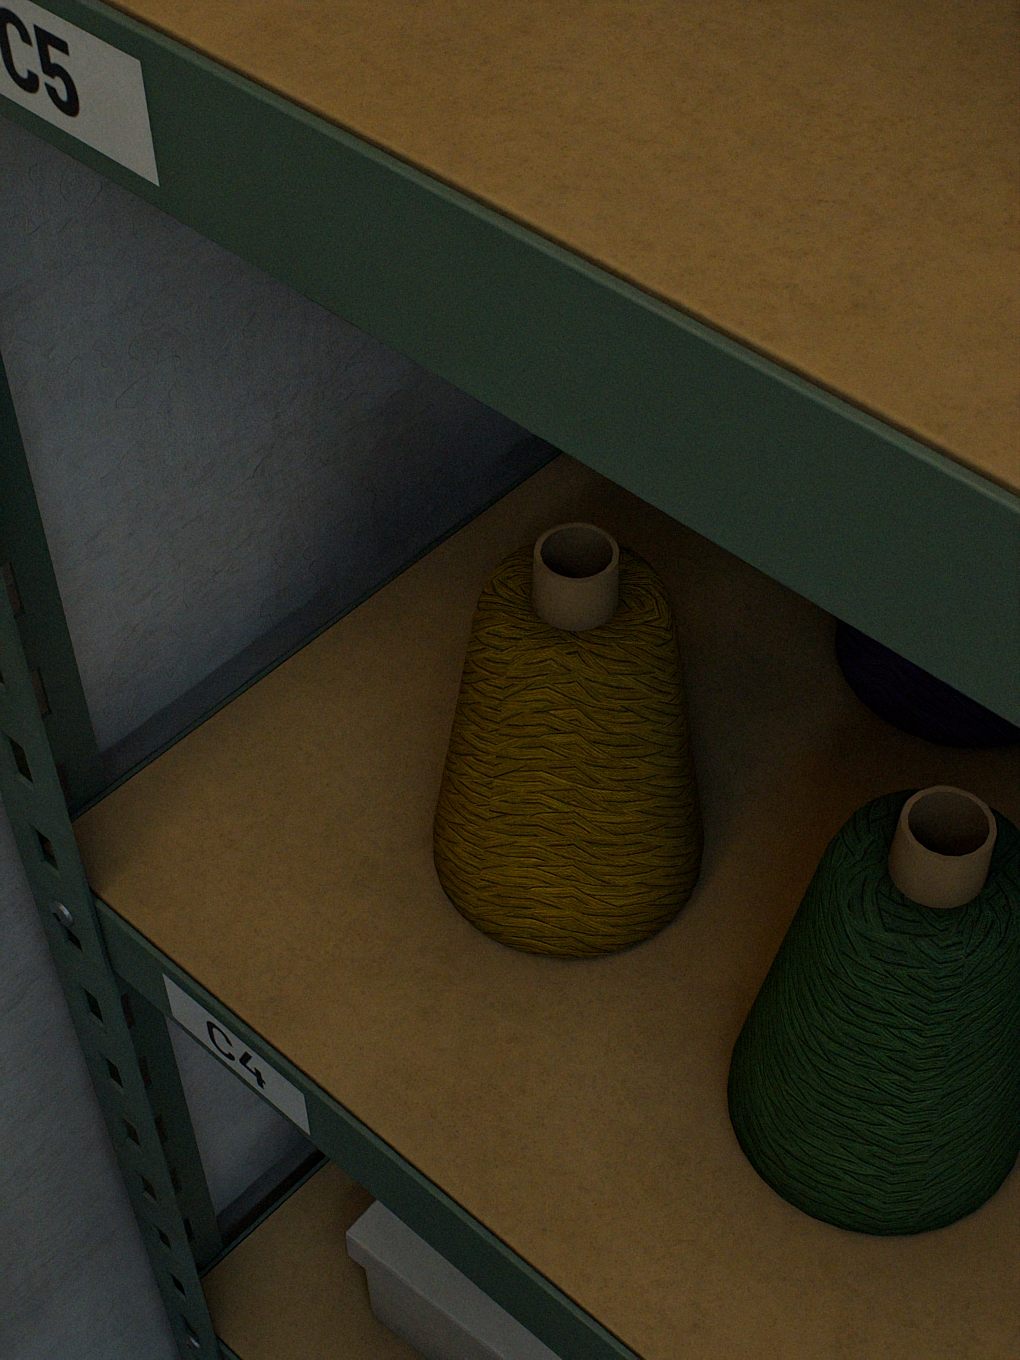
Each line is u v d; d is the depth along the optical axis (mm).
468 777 650
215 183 380
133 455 691
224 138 369
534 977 680
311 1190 1043
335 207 357
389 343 370
